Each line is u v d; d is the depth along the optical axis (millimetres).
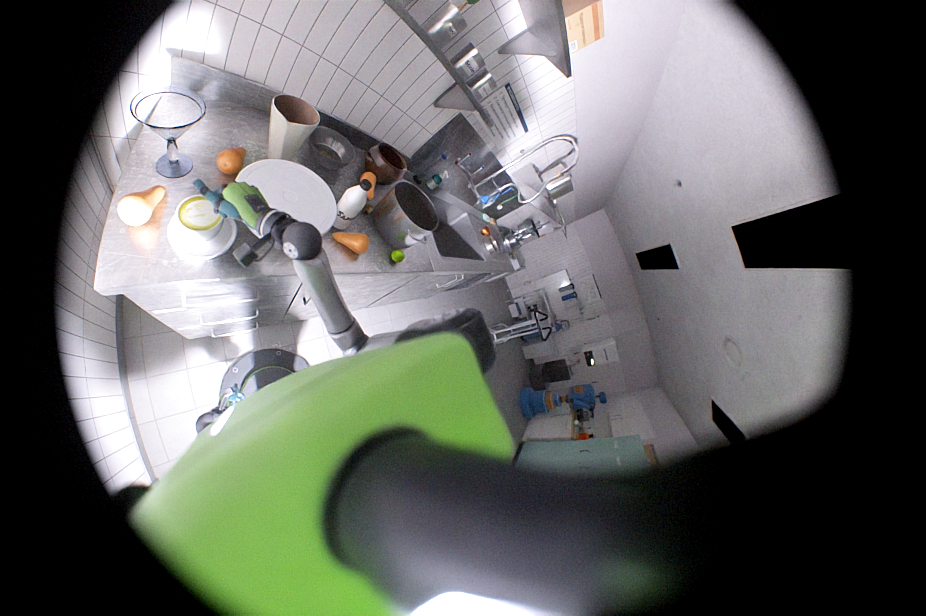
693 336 1386
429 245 986
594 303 3479
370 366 106
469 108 615
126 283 126
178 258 216
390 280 894
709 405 1124
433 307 2197
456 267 1134
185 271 226
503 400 2720
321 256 326
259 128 402
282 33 246
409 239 750
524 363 3916
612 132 1108
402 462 60
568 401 2747
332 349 1179
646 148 1158
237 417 80
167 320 304
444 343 153
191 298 299
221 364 641
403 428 94
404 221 667
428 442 77
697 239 1006
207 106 258
